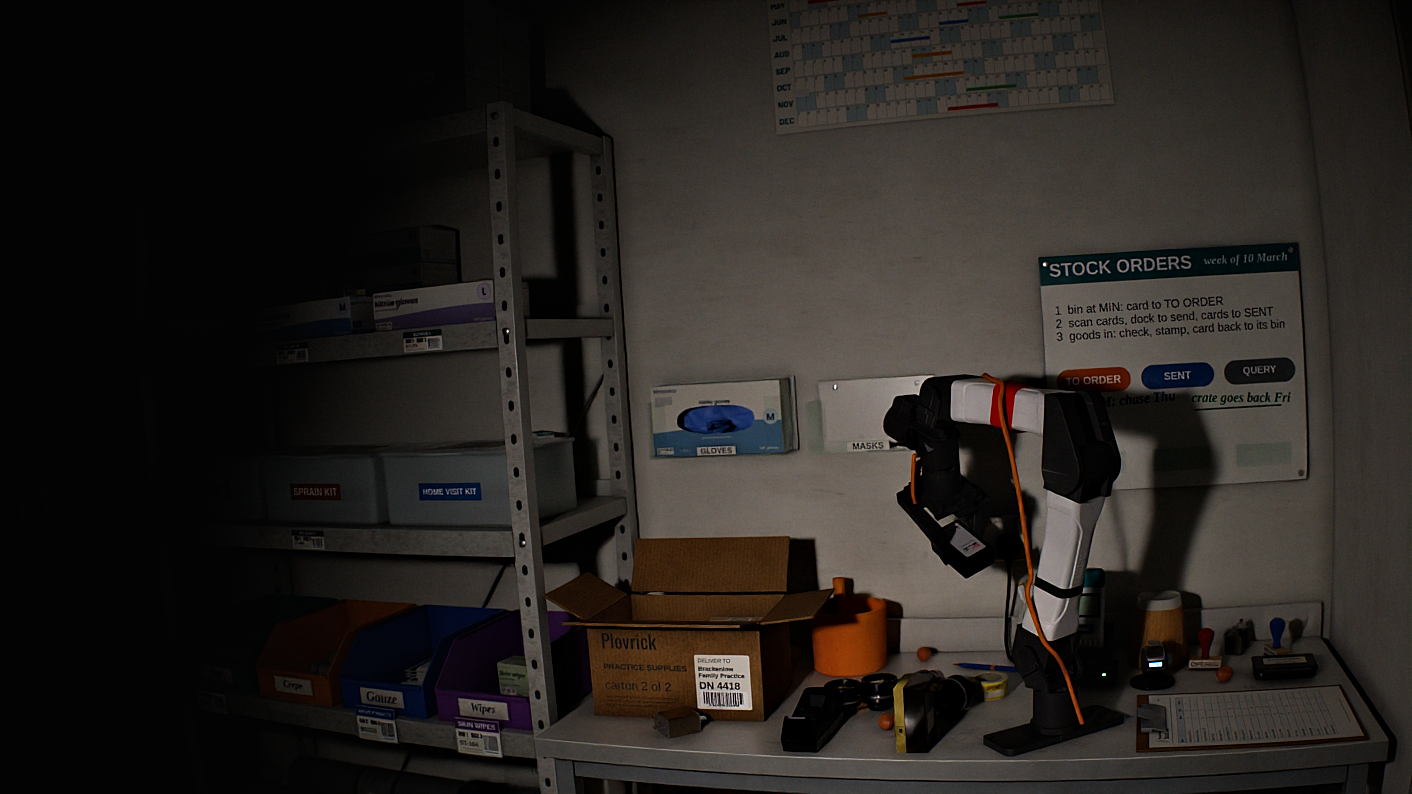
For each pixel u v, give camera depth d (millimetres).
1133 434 1729
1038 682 1366
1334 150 1459
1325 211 1569
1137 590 1749
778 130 1916
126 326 2496
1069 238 1762
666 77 1983
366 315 1815
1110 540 1762
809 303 1917
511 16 1874
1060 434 1313
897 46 1838
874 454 1892
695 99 1967
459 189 2140
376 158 1900
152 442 1952
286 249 2298
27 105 2636
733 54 1939
